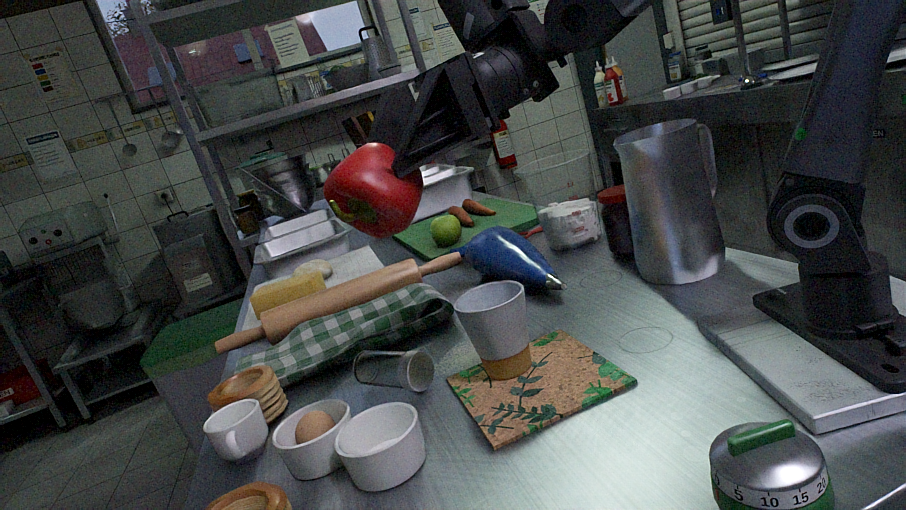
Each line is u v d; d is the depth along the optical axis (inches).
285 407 28.25
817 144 16.89
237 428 23.37
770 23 109.48
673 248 27.70
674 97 105.07
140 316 141.92
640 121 115.80
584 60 181.08
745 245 99.76
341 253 57.98
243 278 152.23
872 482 14.16
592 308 28.68
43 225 123.98
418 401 24.86
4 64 138.94
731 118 92.13
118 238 146.26
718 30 122.27
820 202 17.03
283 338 37.06
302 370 29.84
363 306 36.21
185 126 75.34
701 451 16.91
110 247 147.97
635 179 27.79
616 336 25.17
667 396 19.95
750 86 87.01
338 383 29.11
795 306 21.14
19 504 104.76
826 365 17.97
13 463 124.31
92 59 144.18
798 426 16.72
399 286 38.42
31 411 129.71
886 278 17.81
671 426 18.38
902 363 16.43
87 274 141.95
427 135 18.58
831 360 18.14
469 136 18.48
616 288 30.17
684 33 131.73
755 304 22.65
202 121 90.66
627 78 184.66
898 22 14.97
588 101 184.53
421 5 166.09
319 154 164.82
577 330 26.84
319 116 163.00
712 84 108.05
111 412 136.59
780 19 102.49
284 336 36.98
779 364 18.73
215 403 26.18
